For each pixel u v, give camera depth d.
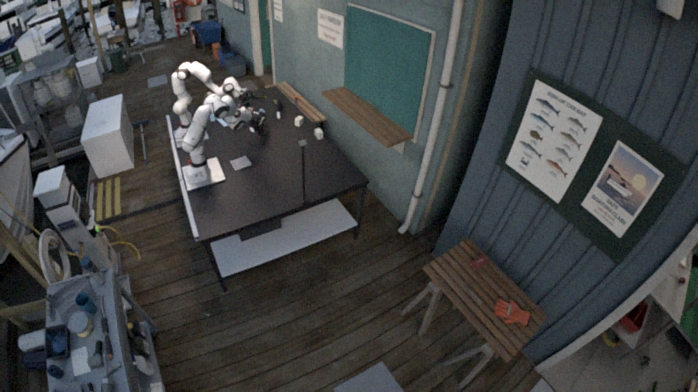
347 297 2.316
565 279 1.363
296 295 2.344
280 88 4.321
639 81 0.819
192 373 1.784
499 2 1.663
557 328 1.432
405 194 2.750
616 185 1.008
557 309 1.436
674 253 0.692
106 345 1.153
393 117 2.531
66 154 4.093
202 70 2.468
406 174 2.667
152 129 4.390
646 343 1.116
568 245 1.348
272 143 2.768
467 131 2.255
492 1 1.628
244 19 5.598
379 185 3.110
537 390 1.432
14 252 1.422
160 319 2.115
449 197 2.744
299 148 2.701
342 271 2.517
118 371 1.074
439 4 1.776
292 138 2.825
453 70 1.872
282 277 2.482
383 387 1.702
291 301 2.301
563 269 1.390
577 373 1.420
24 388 1.350
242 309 2.238
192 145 2.132
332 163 2.530
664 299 1.066
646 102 0.808
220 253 2.411
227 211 2.125
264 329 2.104
